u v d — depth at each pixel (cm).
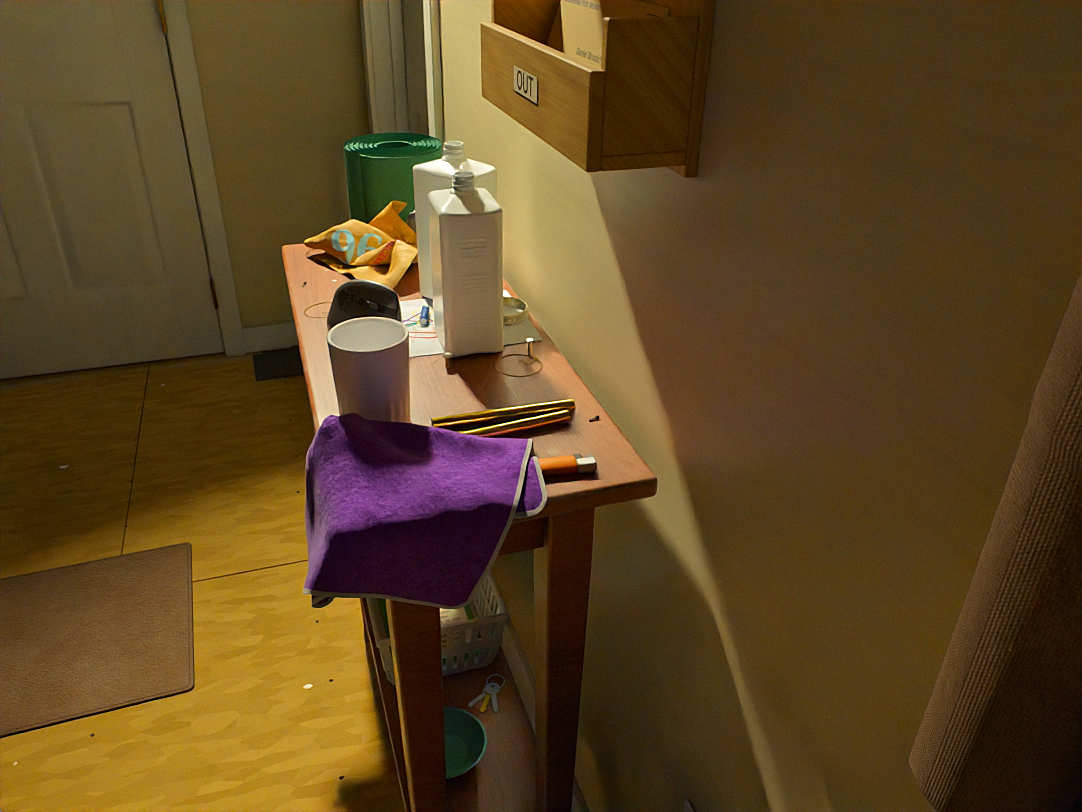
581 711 124.6
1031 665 29.3
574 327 103.3
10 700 154.6
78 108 230.7
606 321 92.9
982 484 44.8
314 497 78.1
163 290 260.0
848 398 54.5
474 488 76.9
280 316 275.5
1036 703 29.7
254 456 225.6
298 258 129.9
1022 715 30.3
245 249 261.8
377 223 132.1
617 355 91.3
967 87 42.0
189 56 230.9
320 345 104.3
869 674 56.5
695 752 86.4
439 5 146.6
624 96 64.0
